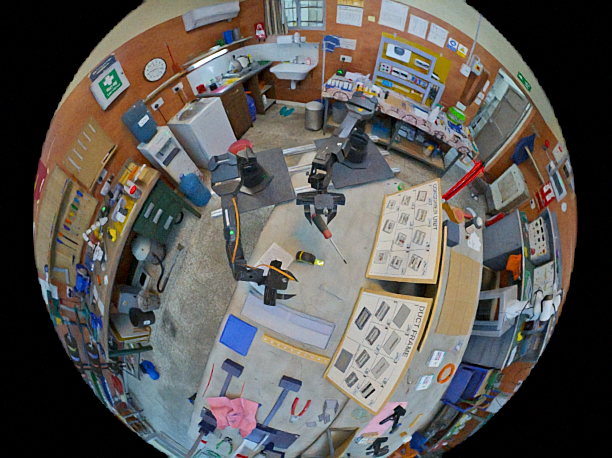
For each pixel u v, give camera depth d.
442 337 0.537
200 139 1.391
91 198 0.626
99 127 0.468
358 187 0.869
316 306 0.653
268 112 2.442
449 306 0.594
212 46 1.102
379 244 0.722
